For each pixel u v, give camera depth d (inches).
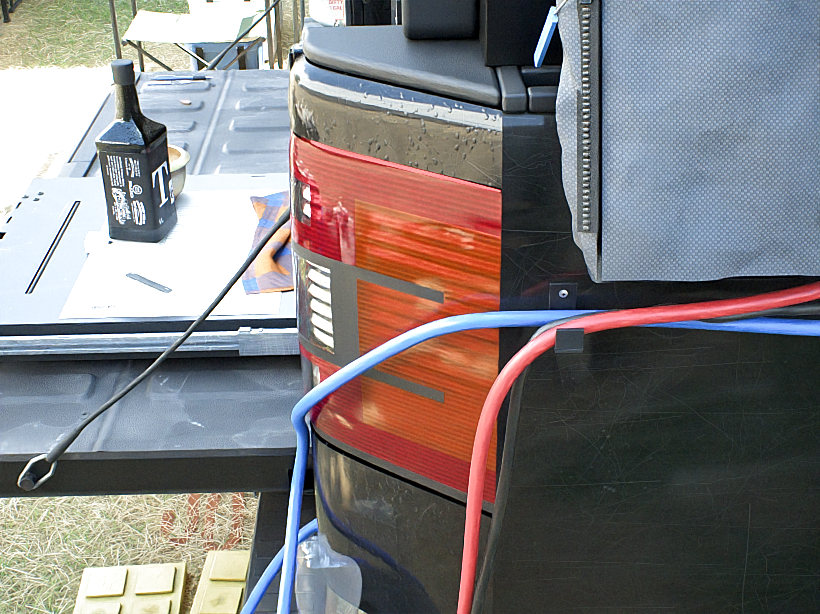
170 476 59.99
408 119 43.14
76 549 103.47
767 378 45.61
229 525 105.61
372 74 44.01
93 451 59.32
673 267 39.13
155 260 70.08
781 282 43.65
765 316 44.32
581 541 49.34
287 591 55.55
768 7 37.38
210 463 59.65
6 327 64.05
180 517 107.38
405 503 51.46
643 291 43.73
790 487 48.10
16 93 209.04
